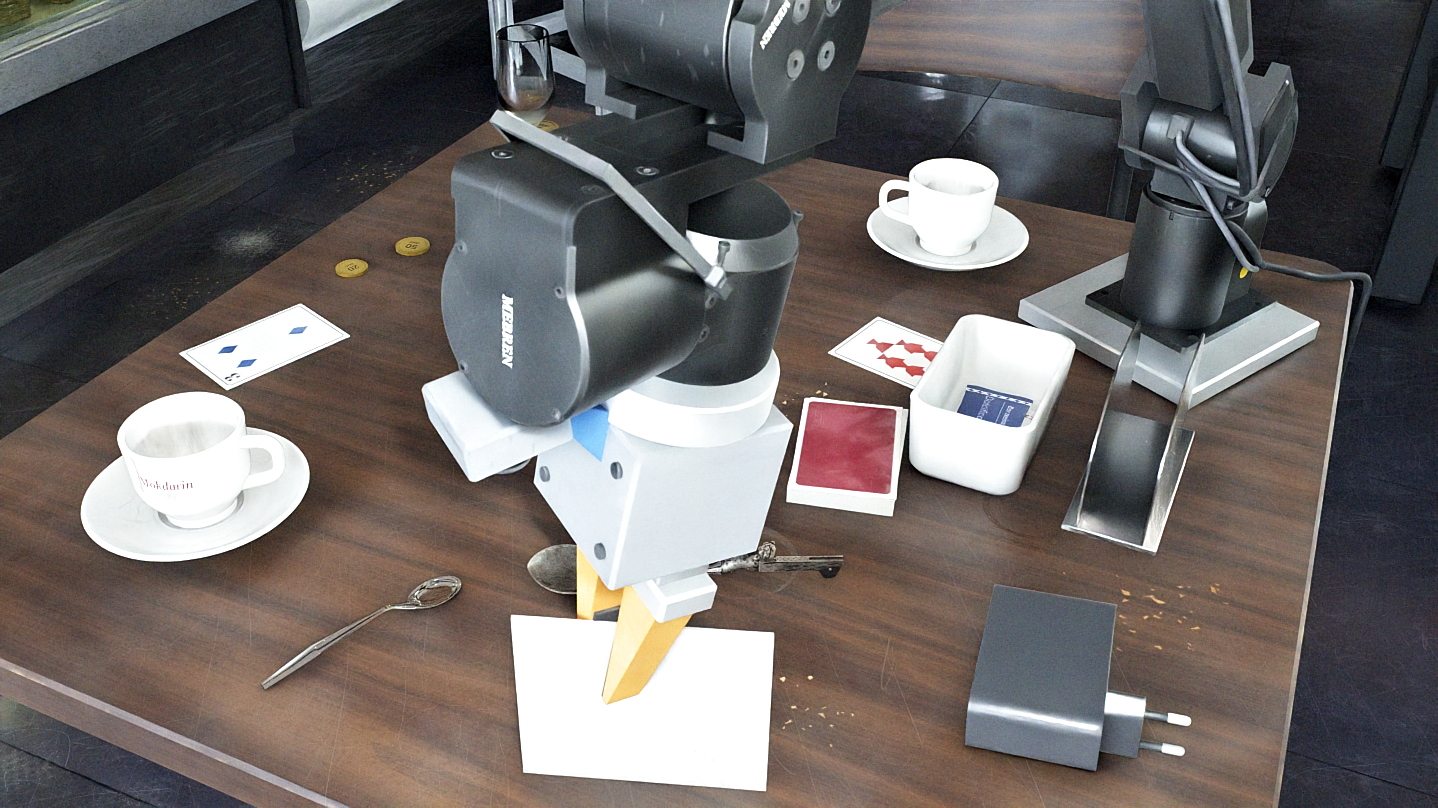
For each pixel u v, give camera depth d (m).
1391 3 3.811
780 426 0.468
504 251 0.369
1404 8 3.777
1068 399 0.832
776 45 0.370
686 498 0.462
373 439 0.789
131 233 2.519
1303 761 1.563
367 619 0.652
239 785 0.600
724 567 0.688
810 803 0.578
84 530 0.718
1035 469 0.774
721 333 0.426
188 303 2.373
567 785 0.584
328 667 0.640
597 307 0.365
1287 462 0.783
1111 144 2.987
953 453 0.744
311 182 2.775
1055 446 0.792
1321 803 1.514
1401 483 1.997
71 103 2.285
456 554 0.707
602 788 0.583
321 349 0.867
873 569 0.702
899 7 1.524
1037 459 0.782
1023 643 0.616
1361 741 1.589
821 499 0.741
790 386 0.840
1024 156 2.929
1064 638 0.617
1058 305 0.896
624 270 0.373
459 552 0.708
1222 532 0.730
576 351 0.365
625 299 0.373
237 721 0.611
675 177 0.376
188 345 0.869
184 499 0.688
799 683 0.635
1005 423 0.785
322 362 0.855
